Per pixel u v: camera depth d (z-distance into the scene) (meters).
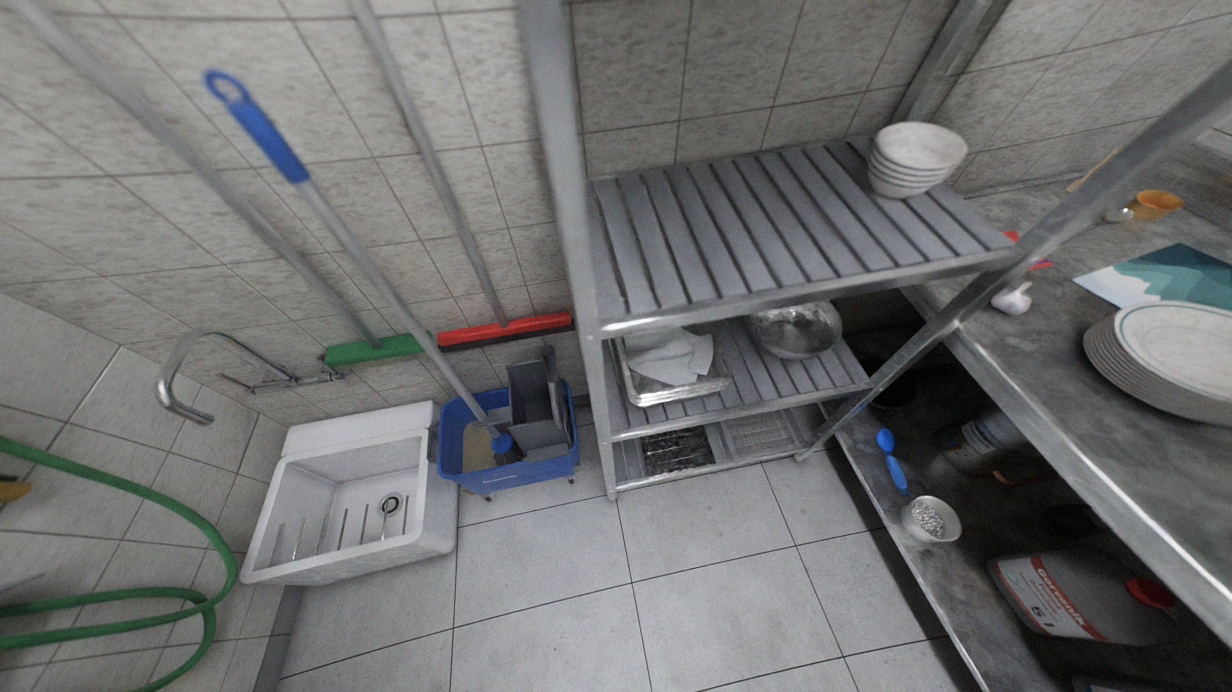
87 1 0.585
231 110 0.476
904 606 1.366
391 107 0.718
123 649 0.969
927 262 0.712
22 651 0.844
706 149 0.898
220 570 1.174
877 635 1.325
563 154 0.393
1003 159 1.111
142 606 1.004
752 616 1.352
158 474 1.065
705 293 0.677
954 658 1.298
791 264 0.710
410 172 0.813
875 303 1.583
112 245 0.839
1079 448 0.756
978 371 0.886
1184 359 0.795
